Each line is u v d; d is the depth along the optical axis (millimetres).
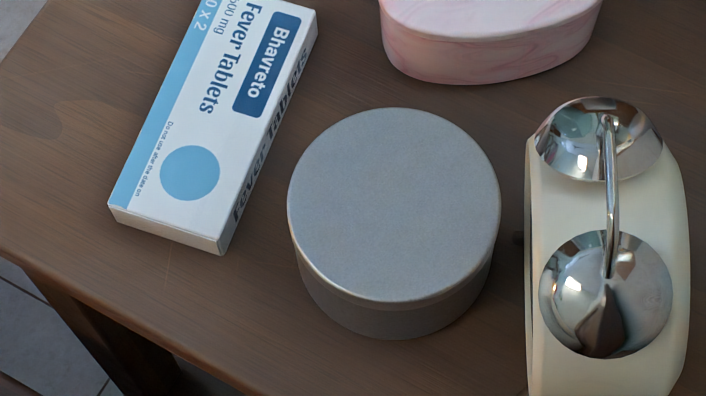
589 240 407
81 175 562
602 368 430
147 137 545
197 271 543
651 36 577
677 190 431
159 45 585
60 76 581
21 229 553
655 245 418
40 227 553
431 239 485
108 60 583
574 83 569
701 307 528
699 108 562
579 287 403
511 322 528
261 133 544
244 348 529
